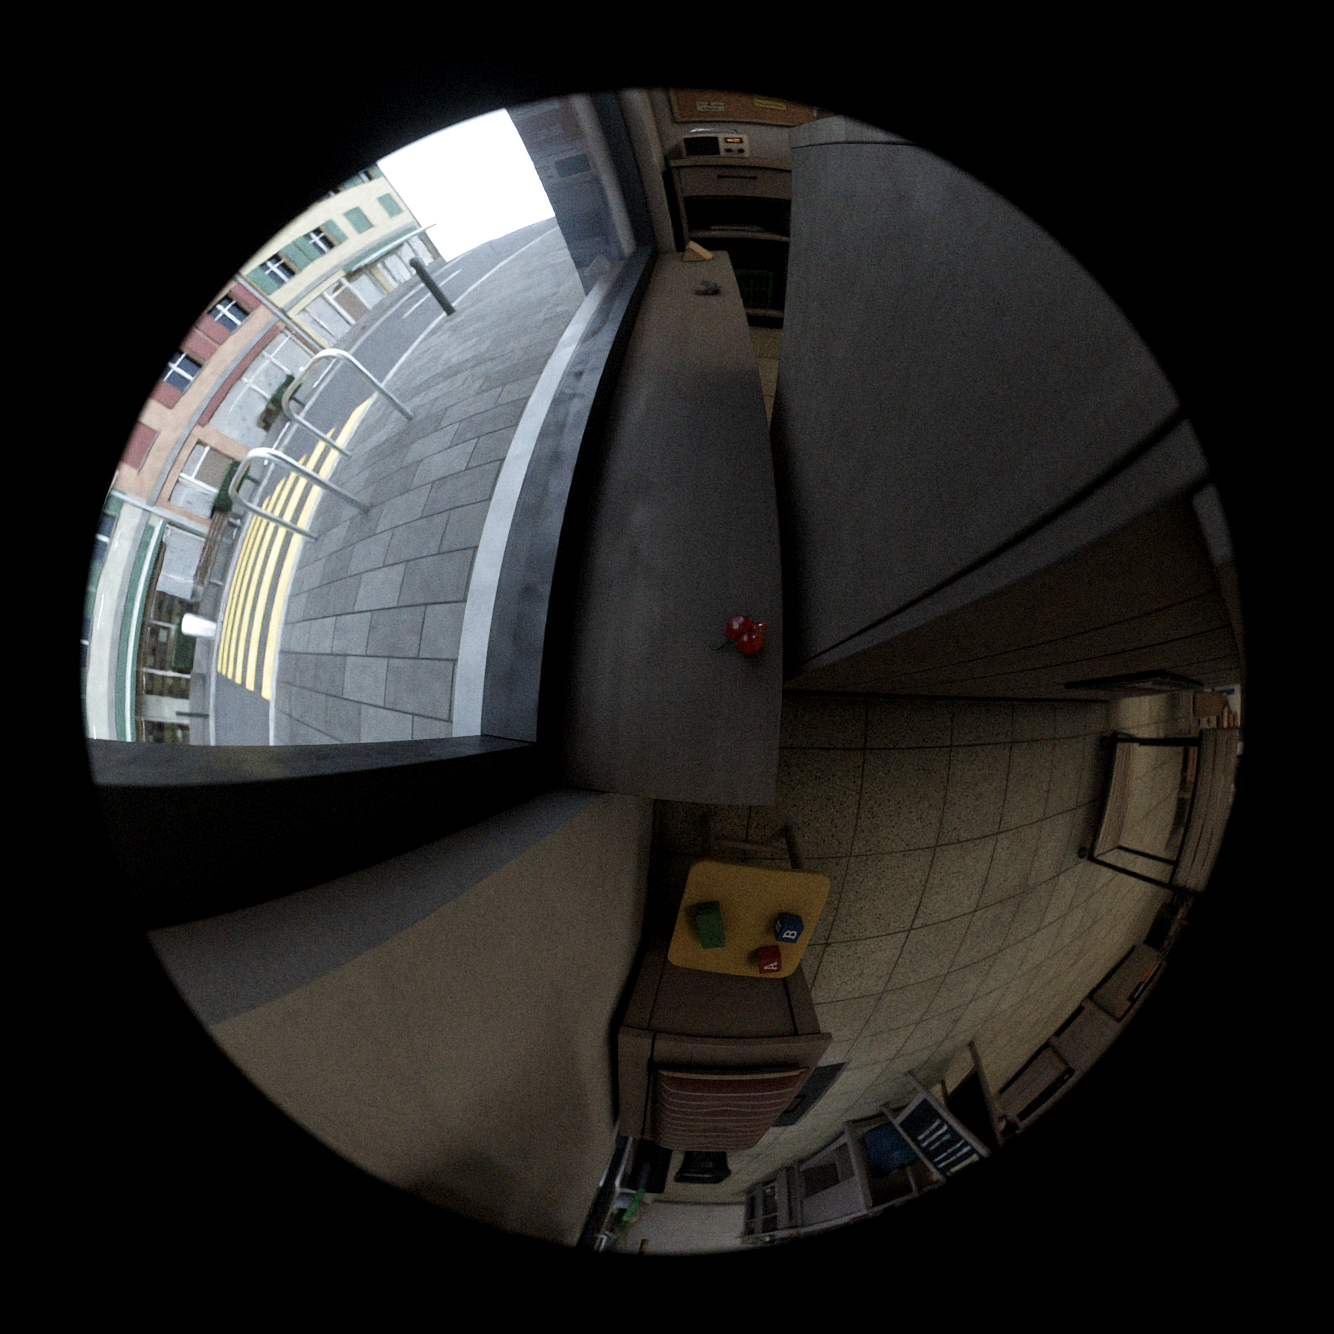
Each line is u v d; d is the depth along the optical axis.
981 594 0.098
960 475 0.096
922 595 0.148
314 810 0.091
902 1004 0.573
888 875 0.682
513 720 0.339
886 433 0.154
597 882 0.348
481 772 0.239
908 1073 0.428
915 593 0.154
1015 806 0.618
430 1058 0.057
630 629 0.393
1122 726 0.481
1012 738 0.652
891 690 0.565
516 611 0.353
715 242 0.618
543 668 0.344
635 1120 0.271
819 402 0.268
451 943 0.111
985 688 0.419
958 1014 0.482
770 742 0.356
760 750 0.356
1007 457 0.063
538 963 0.192
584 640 0.400
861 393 0.171
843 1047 0.574
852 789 0.734
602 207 0.203
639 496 0.413
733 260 0.696
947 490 0.109
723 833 0.772
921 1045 0.482
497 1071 0.095
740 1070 0.273
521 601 0.349
